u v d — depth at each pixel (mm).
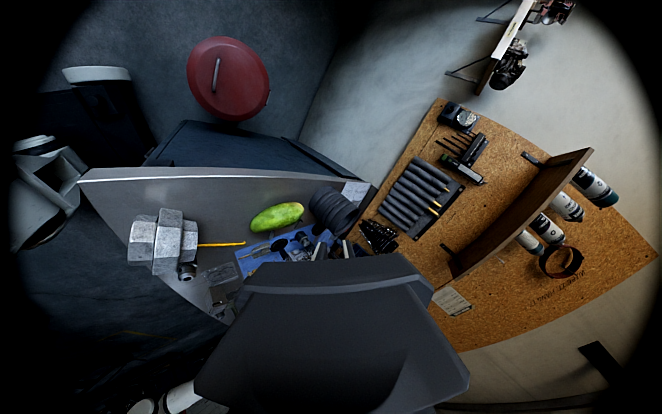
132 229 64
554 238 167
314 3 331
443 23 256
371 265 62
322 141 887
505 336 300
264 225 255
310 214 447
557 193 146
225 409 1451
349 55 593
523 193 262
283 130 897
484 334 368
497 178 325
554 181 156
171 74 242
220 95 273
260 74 308
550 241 178
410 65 425
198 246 187
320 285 51
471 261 350
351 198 605
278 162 386
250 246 316
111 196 55
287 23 367
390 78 505
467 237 430
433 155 468
